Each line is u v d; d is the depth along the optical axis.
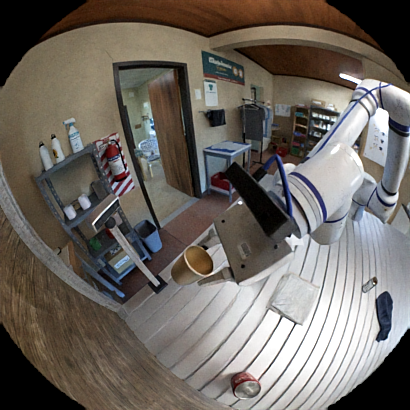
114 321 0.285
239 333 0.323
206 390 0.164
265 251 0.179
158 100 1.759
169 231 1.892
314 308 0.325
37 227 0.647
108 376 0.067
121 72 1.845
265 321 0.340
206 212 2.141
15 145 0.293
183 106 1.563
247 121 2.298
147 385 0.102
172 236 1.819
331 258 0.461
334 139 0.259
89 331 0.145
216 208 2.194
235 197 2.378
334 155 0.152
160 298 0.437
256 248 0.189
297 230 0.181
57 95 0.448
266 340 0.293
